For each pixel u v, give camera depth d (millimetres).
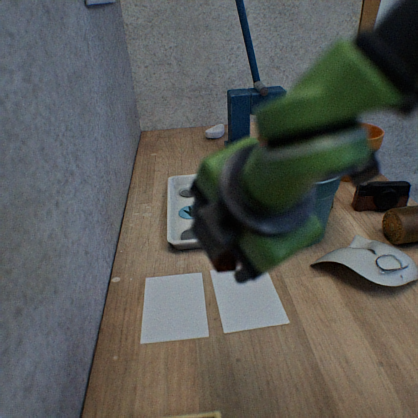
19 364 314
